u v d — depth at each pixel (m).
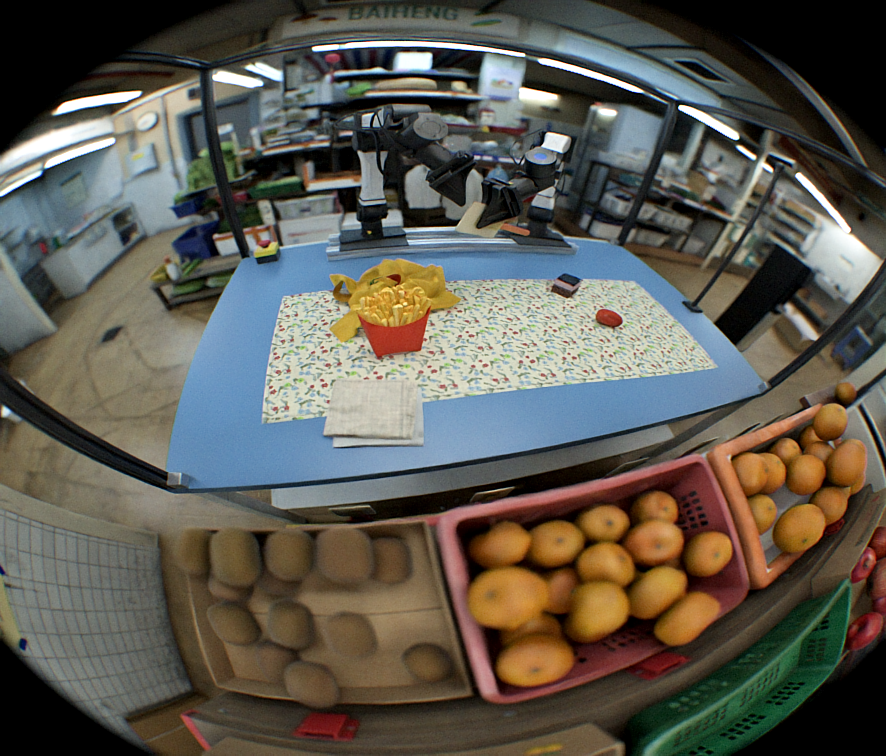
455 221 2.374
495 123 1.586
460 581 0.226
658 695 0.102
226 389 0.537
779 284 1.240
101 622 0.315
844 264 1.770
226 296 0.727
